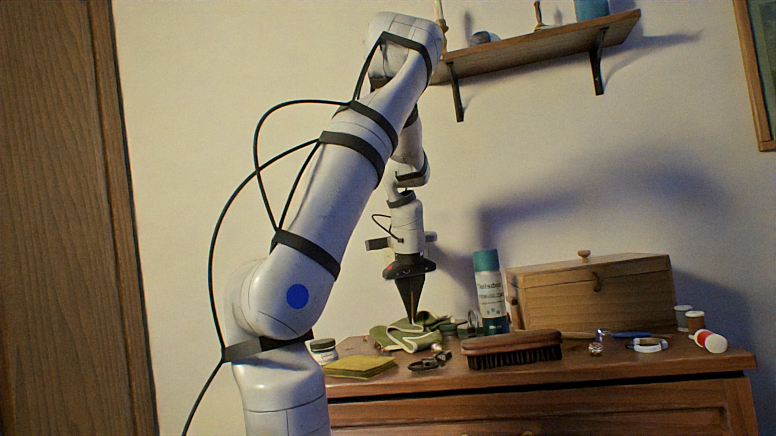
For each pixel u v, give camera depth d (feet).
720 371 2.196
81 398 3.797
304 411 1.595
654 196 3.611
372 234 4.115
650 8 3.638
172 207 4.577
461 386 2.462
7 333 3.311
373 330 3.451
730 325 3.481
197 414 4.478
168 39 4.618
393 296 4.063
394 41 2.111
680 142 3.576
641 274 2.952
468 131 3.940
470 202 3.927
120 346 4.267
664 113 3.604
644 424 2.300
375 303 4.099
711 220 3.520
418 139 2.805
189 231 4.530
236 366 1.675
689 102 3.566
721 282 3.498
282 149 4.322
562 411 2.379
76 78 4.205
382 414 2.589
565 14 3.780
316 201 1.718
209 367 4.457
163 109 4.618
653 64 3.627
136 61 4.698
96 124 4.367
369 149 1.856
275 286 1.546
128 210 4.575
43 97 3.856
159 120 4.626
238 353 1.646
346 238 1.776
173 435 4.534
